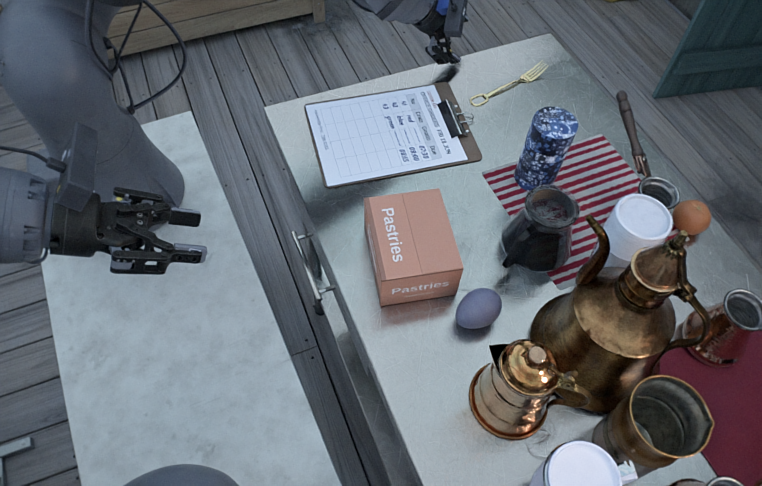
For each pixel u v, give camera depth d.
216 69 2.479
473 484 0.763
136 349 0.998
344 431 1.639
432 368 0.852
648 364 0.752
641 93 2.500
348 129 1.116
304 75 2.480
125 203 0.695
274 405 0.953
